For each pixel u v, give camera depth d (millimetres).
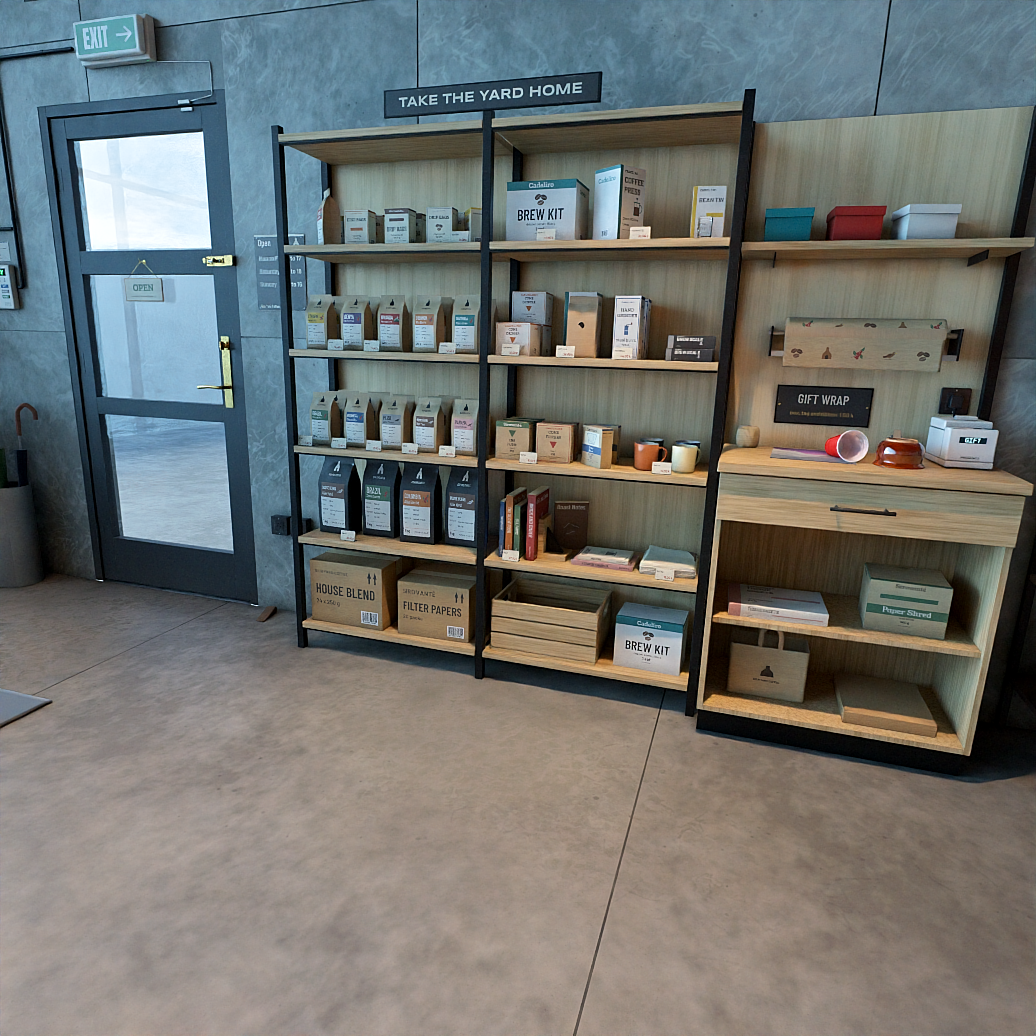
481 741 2266
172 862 1706
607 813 1932
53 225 3243
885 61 2142
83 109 3055
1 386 3564
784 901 1639
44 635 2968
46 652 2810
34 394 3507
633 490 2673
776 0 2193
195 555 3434
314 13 2648
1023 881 1724
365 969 1430
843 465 2072
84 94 3034
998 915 1616
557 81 2126
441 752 2199
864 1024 1343
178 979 1396
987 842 1860
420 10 2528
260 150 2840
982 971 1467
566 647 2567
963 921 1596
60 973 1401
